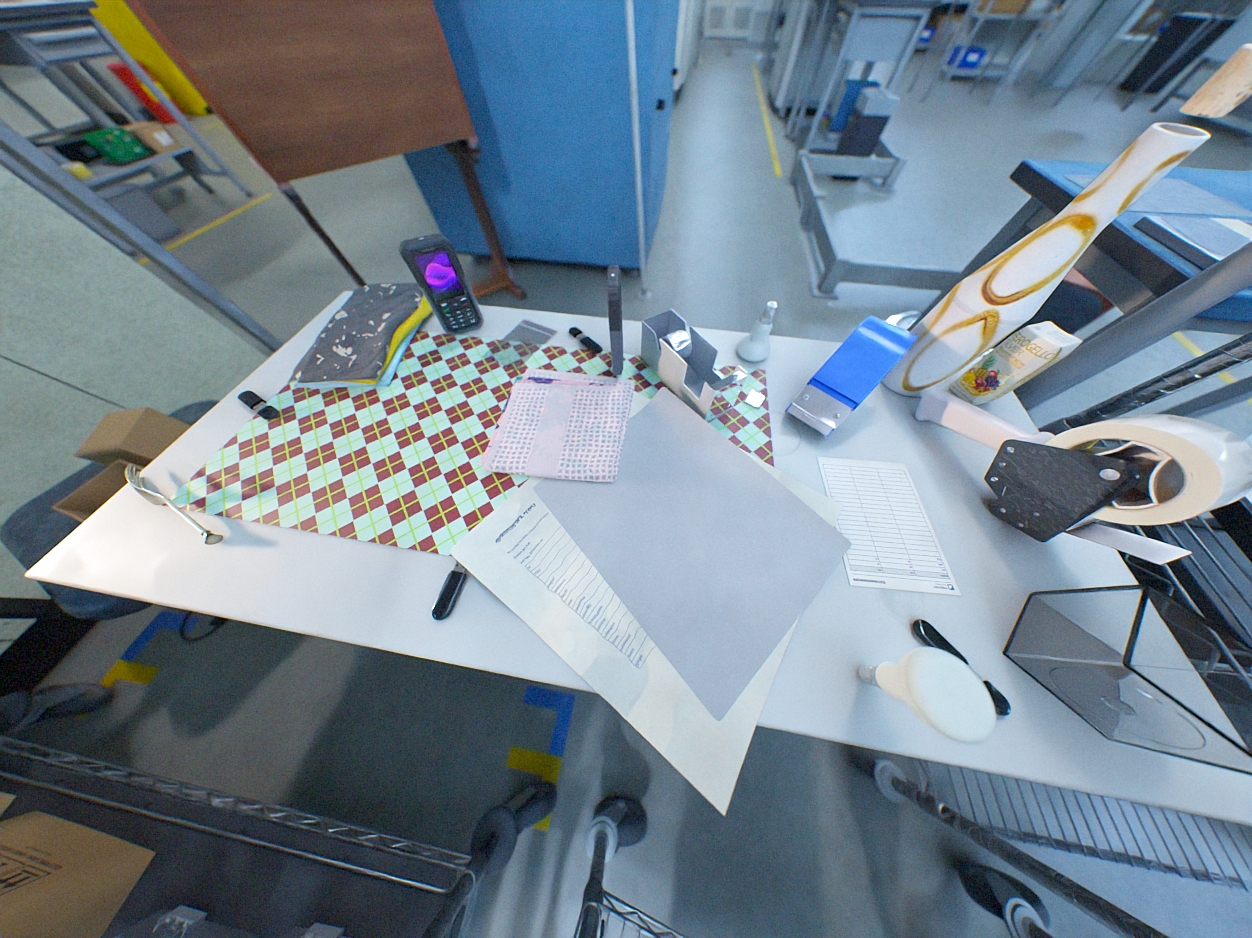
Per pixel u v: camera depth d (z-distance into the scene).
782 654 0.259
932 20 6.098
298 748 0.765
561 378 0.417
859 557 0.301
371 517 0.319
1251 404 1.369
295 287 1.806
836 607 0.279
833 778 0.742
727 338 0.472
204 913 0.456
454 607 0.277
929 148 3.156
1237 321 0.383
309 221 1.085
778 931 0.625
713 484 0.339
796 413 0.369
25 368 0.729
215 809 0.517
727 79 4.831
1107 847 0.686
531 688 0.829
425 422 0.384
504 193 1.552
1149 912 0.640
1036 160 0.550
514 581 0.286
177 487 0.338
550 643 0.262
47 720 0.790
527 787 0.718
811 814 0.710
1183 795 0.217
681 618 0.271
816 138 3.310
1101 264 0.457
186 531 0.312
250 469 0.348
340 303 0.514
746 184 2.643
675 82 3.641
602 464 0.338
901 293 1.804
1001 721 0.238
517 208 1.603
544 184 1.492
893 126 3.554
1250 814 0.213
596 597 0.280
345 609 0.276
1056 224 0.263
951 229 2.227
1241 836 0.696
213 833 0.489
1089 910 0.357
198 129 3.371
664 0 1.171
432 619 0.272
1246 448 0.207
